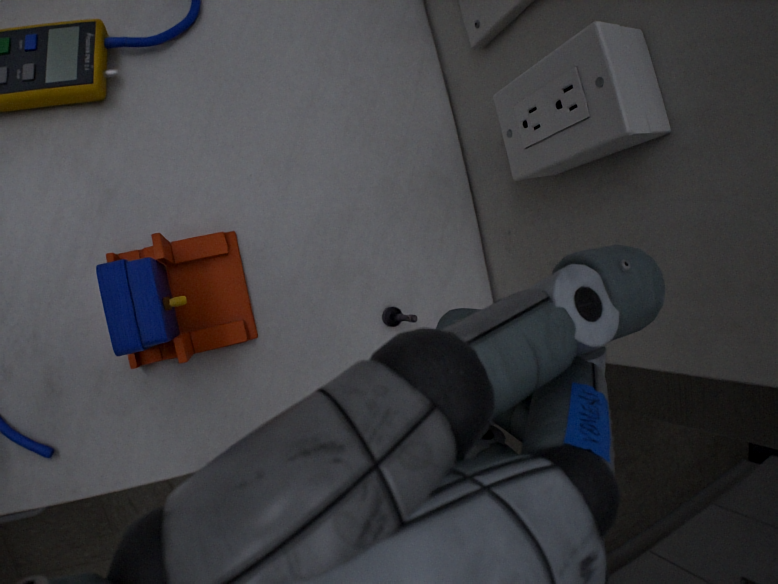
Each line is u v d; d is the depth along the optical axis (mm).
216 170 397
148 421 375
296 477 60
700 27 203
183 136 387
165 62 381
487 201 455
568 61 253
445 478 69
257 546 53
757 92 185
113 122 367
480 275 478
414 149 457
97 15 359
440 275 463
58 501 347
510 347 85
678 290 264
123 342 287
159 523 61
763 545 1179
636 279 101
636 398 314
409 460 65
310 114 424
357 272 437
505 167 413
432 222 462
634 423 1544
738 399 232
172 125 384
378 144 445
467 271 473
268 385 409
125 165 371
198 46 390
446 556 57
